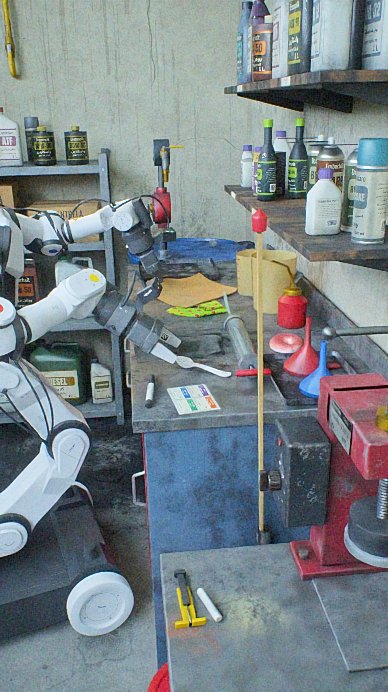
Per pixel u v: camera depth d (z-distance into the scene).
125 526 2.377
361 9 1.274
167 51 2.857
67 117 2.913
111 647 1.847
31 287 2.902
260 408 1.266
